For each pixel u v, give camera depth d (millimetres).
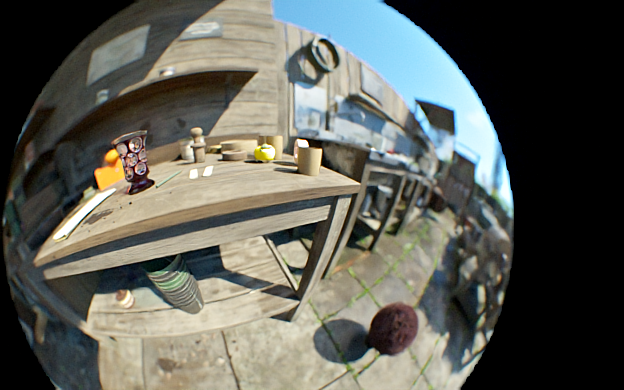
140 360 437
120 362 362
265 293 597
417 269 859
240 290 610
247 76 449
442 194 1517
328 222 326
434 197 1862
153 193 237
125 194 265
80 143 309
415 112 919
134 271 655
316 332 665
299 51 485
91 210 218
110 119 362
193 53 335
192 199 196
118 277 596
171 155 630
